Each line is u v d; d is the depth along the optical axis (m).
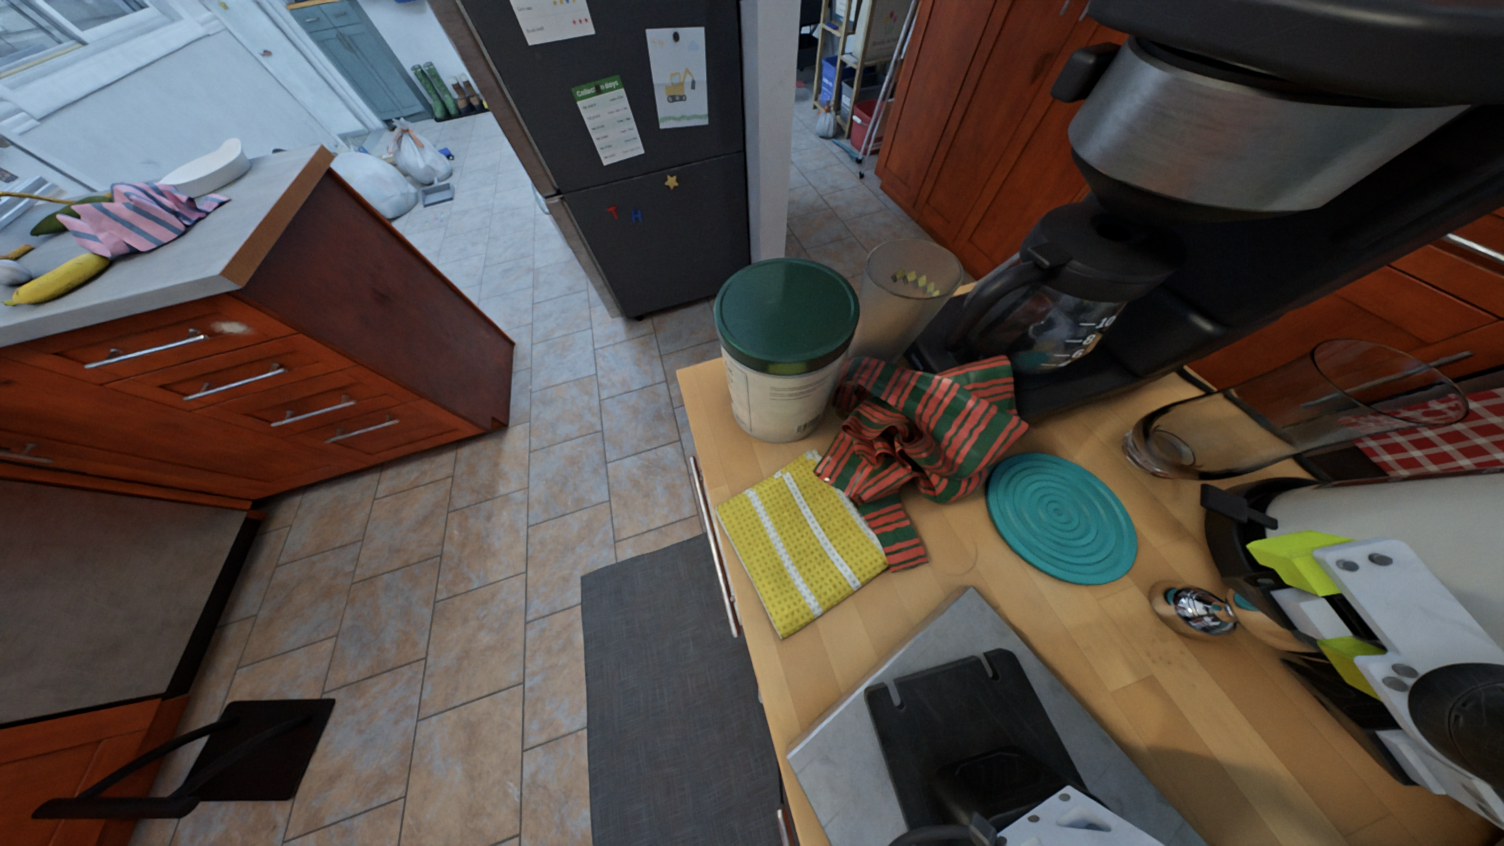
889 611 0.296
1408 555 0.155
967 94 1.417
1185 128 0.167
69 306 0.647
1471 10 0.106
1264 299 0.254
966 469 0.292
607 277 1.465
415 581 1.208
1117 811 0.218
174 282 0.661
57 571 0.904
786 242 2.022
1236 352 0.921
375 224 1.125
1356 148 0.146
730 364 0.289
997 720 0.237
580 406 1.536
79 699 0.882
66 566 0.918
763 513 0.341
